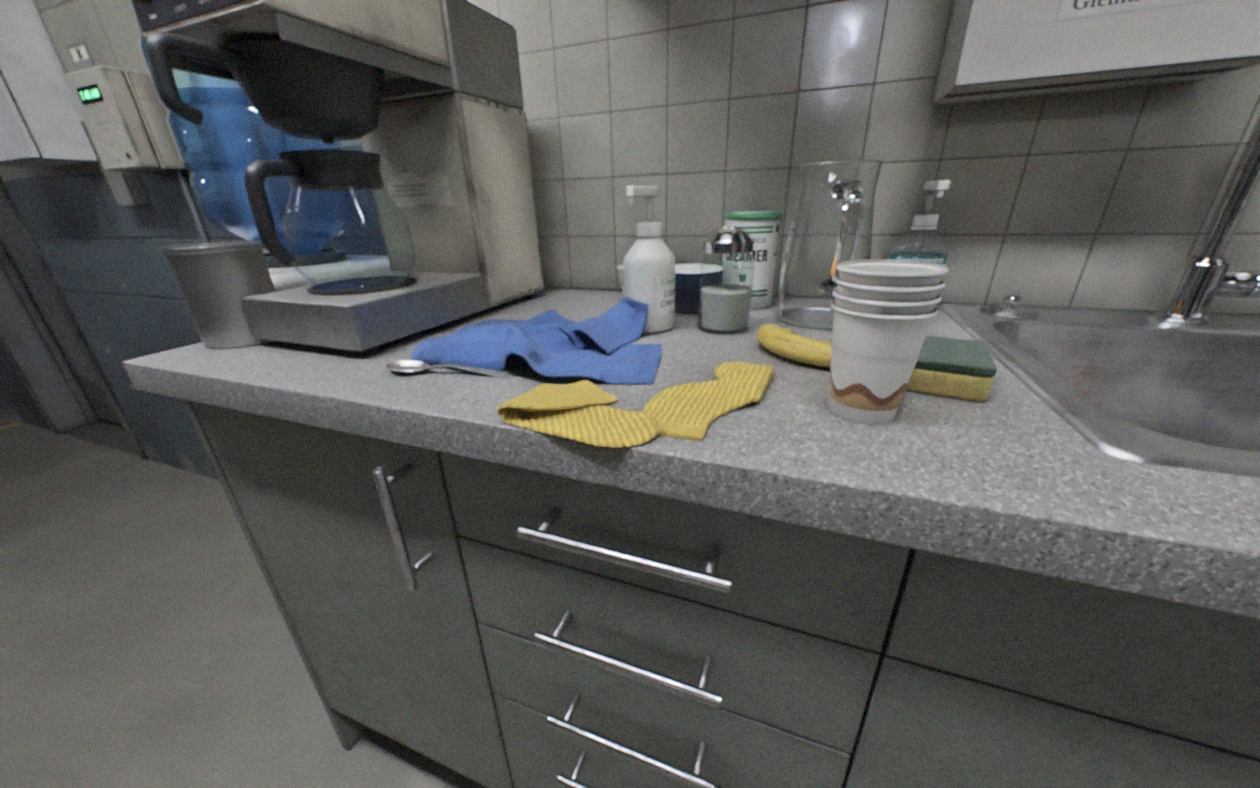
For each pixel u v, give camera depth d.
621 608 0.477
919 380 0.415
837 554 0.358
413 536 0.567
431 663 0.681
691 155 0.803
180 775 0.945
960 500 0.273
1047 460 0.310
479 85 0.680
